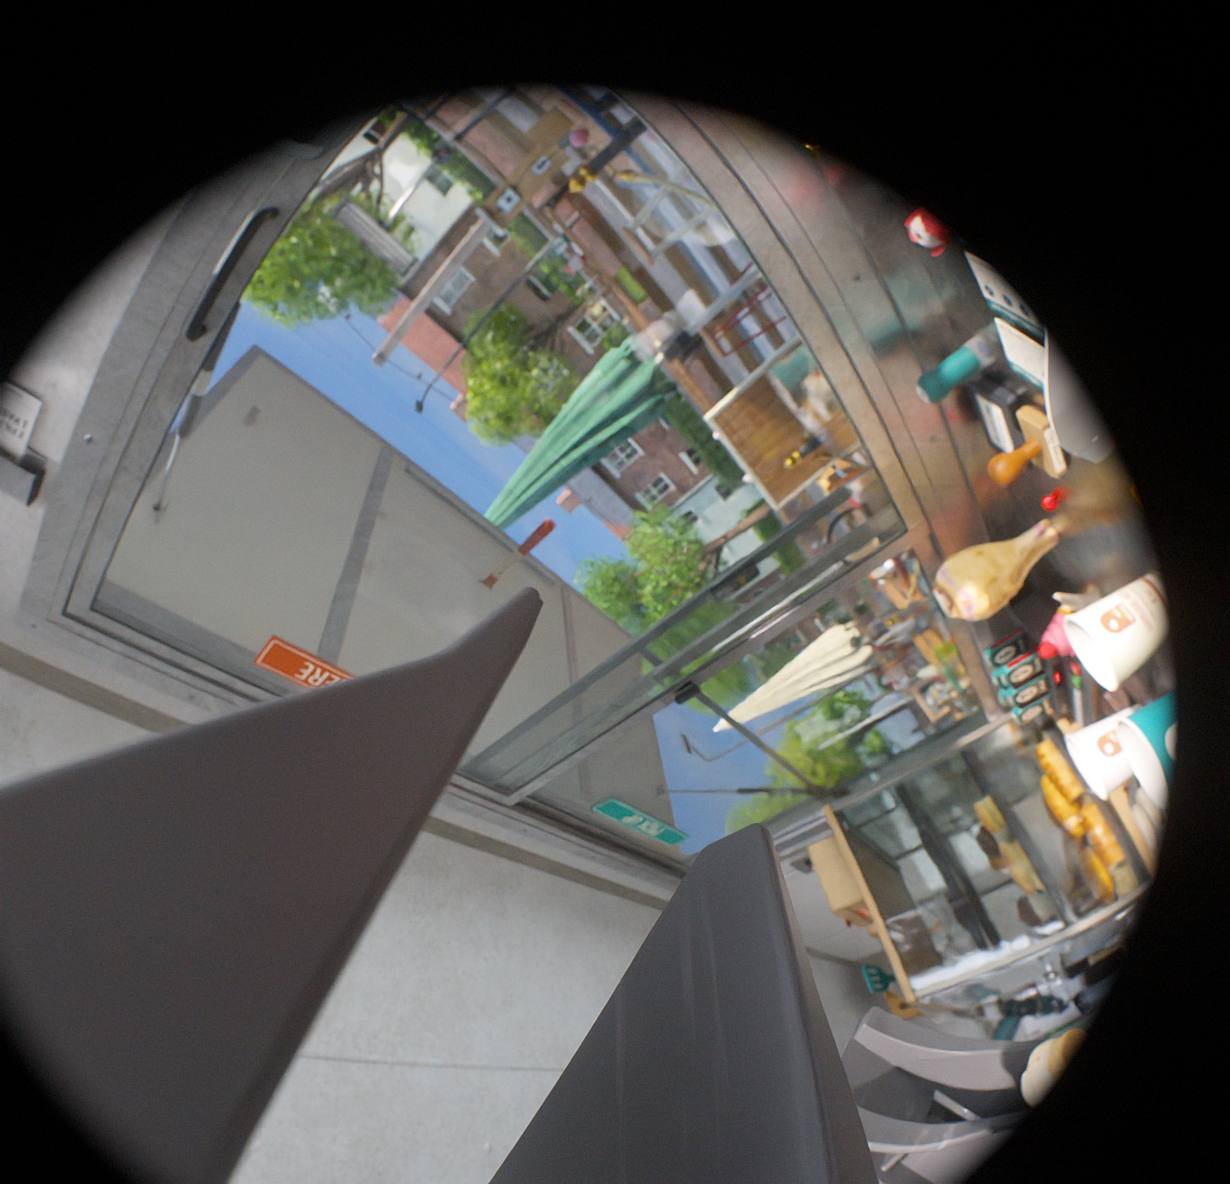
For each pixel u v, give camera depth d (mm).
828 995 2186
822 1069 58
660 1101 68
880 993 2707
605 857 1257
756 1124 58
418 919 990
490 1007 1010
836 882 1069
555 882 1300
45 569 565
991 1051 221
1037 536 534
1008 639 726
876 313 459
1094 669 445
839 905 1043
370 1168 715
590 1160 69
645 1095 71
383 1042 833
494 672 53
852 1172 51
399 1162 748
